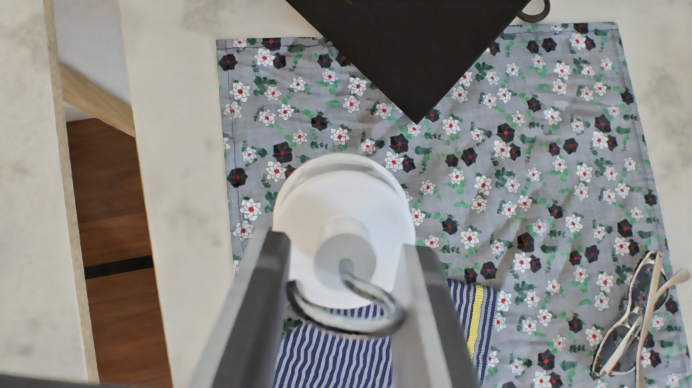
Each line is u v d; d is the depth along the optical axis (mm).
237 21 414
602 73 457
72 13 661
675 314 429
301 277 144
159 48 401
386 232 142
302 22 423
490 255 413
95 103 740
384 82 402
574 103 447
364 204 140
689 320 432
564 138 440
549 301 414
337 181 138
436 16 287
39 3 393
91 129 1080
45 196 371
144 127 389
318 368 372
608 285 424
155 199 382
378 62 384
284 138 404
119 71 861
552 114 442
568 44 456
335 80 418
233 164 394
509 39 448
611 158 444
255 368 73
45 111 380
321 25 407
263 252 104
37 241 365
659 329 425
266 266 99
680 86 469
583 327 415
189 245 380
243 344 76
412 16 305
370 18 343
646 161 449
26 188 369
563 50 454
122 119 825
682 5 485
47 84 384
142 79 395
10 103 377
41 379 52
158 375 1055
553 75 449
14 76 381
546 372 404
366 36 366
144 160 386
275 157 400
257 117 403
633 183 443
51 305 359
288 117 407
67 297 362
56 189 372
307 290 145
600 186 438
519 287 412
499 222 418
